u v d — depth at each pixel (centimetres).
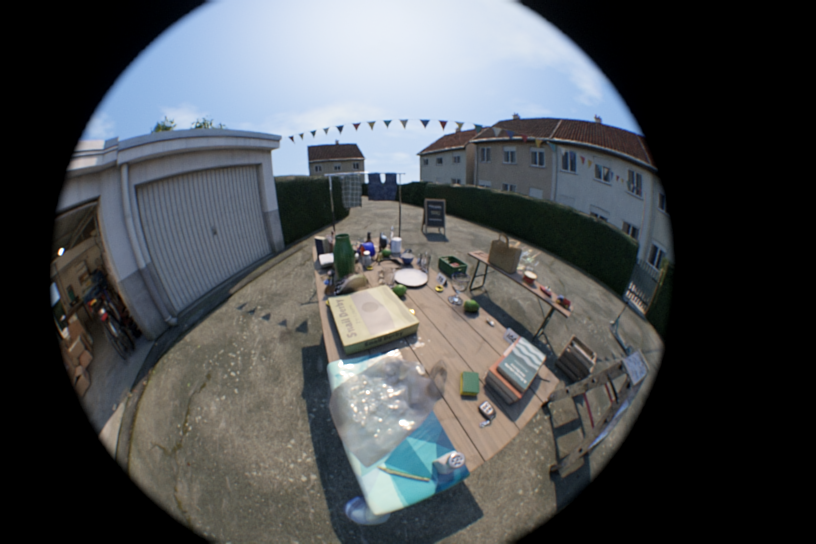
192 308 190.4
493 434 25.9
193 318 171.3
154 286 122.2
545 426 45.4
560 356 81.8
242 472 42.2
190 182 165.5
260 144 241.1
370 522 12.2
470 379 42.8
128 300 86.1
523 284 133.8
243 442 63.0
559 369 79.5
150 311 118.2
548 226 325.4
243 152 230.5
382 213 757.8
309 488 44.3
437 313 76.3
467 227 531.0
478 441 25.8
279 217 370.9
